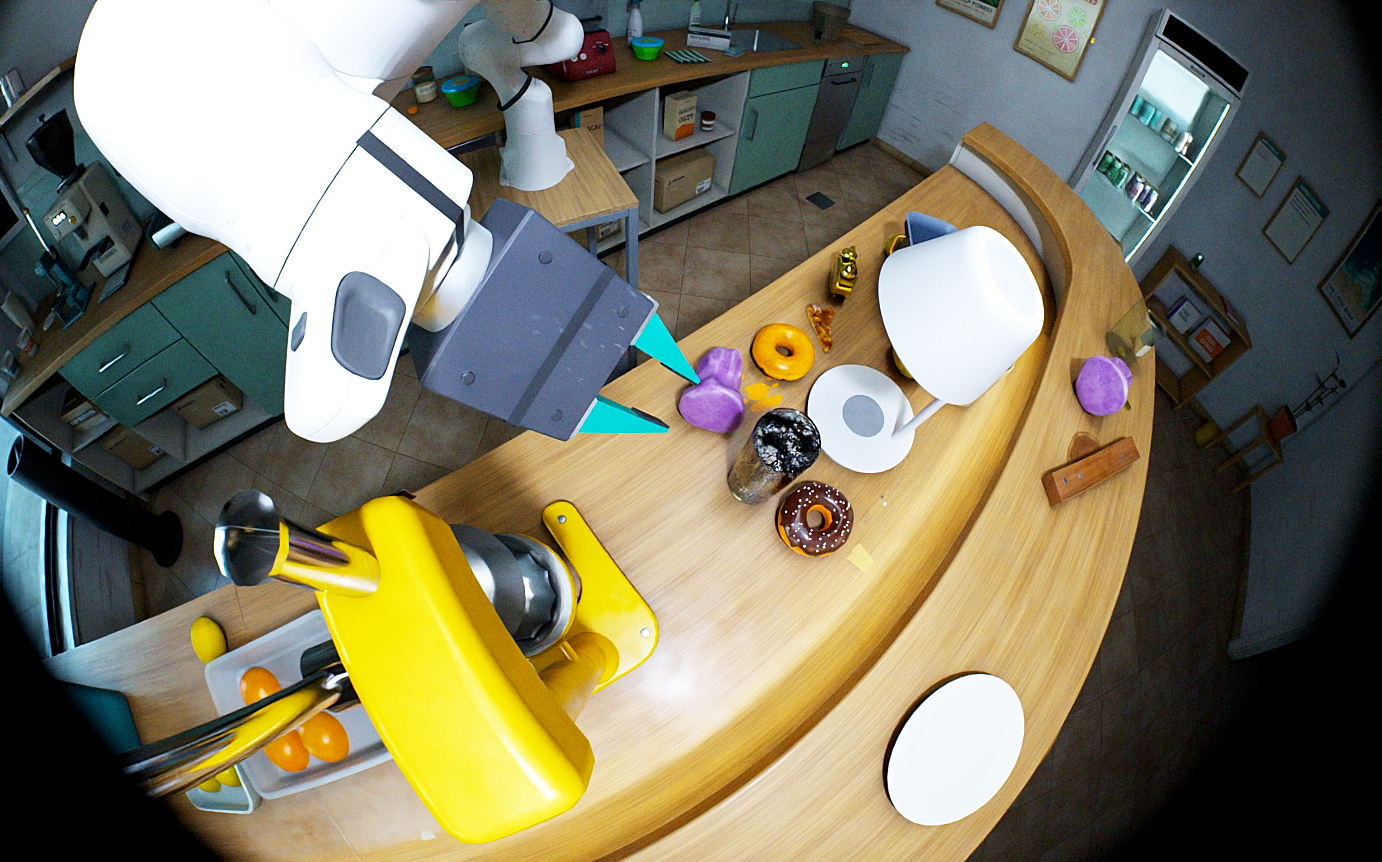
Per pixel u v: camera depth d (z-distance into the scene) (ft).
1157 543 3.103
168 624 0.620
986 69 7.185
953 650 0.842
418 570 0.388
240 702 0.568
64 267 1.398
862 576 1.438
